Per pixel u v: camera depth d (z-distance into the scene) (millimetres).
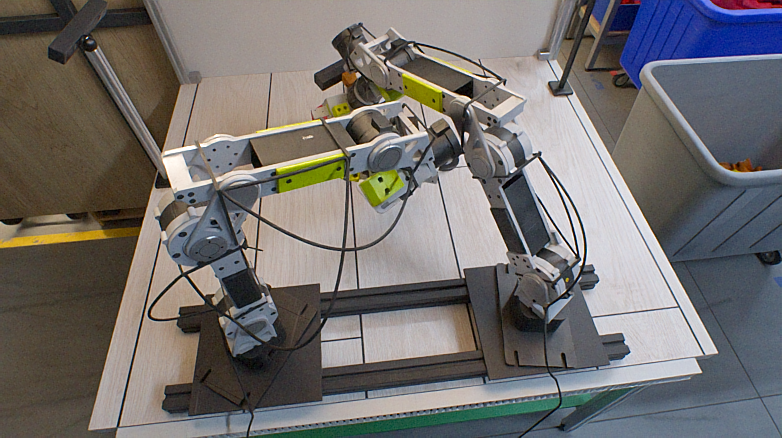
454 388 826
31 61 1319
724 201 1402
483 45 1396
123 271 1899
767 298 1843
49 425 1530
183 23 1223
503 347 817
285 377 784
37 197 1783
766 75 1687
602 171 1146
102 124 1536
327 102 892
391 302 879
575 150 1191
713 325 1771
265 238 1015
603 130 2450
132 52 1338
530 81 1368
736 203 1411
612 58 2859
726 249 1715
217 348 804
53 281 1867
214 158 501
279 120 1253
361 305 874
